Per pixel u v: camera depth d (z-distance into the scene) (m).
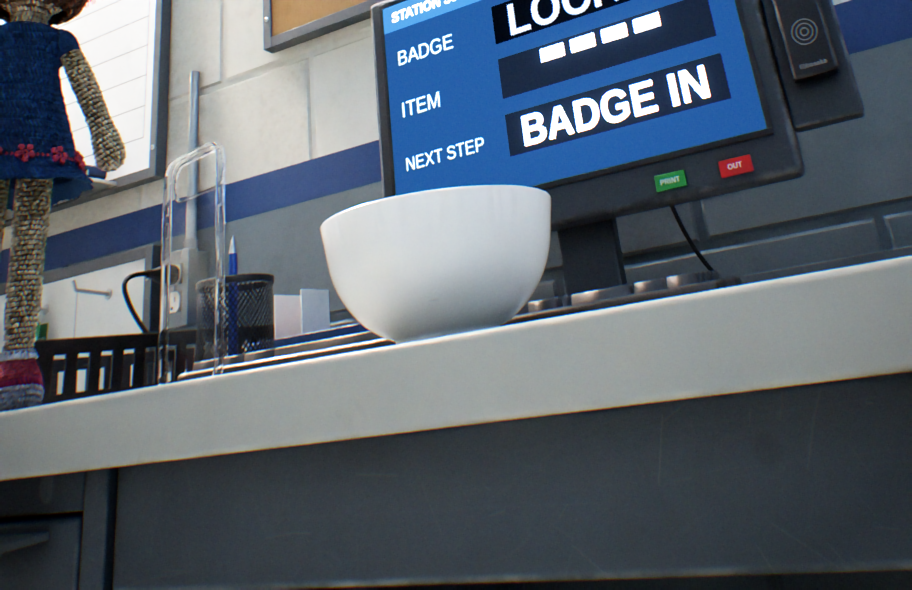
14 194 0.719
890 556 0.277
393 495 0.368
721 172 0.805
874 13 0.950
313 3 1.348
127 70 1.525
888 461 0.285
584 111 0.894
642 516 0.317
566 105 0.907
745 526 0.300
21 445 0.427
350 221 0.407
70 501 0.452
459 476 0.356
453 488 0.356
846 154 0.922
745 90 0.818
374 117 1.251
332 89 1.307
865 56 0.942
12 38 0.706
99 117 0.725
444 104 0.984
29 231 0.663
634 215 1.017
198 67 1.470
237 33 1.447
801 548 0.290
